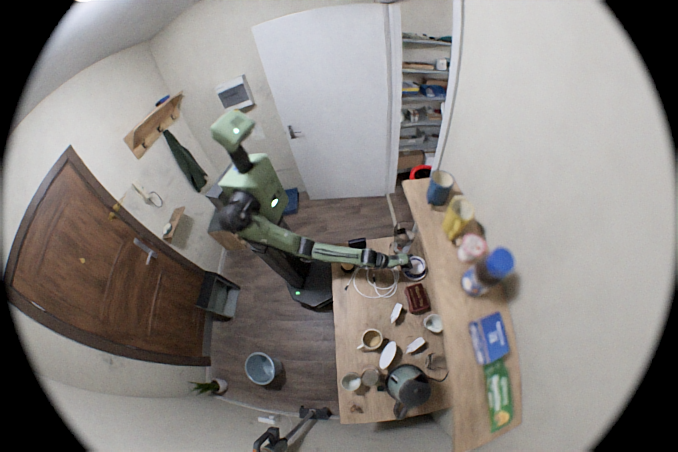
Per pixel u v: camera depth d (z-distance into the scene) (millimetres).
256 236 658
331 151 1885
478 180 517
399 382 521
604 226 107
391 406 574
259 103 1583
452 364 338
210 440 425
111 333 520
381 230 2120
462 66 413
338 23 903
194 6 620
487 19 212
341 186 2292
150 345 825
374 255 795
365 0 865
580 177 154
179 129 1465
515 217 366
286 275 1339
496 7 160
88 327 347
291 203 2533
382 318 830
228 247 2168
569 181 184
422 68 1377
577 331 131
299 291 1588
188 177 1567
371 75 1237
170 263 1310
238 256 2164
